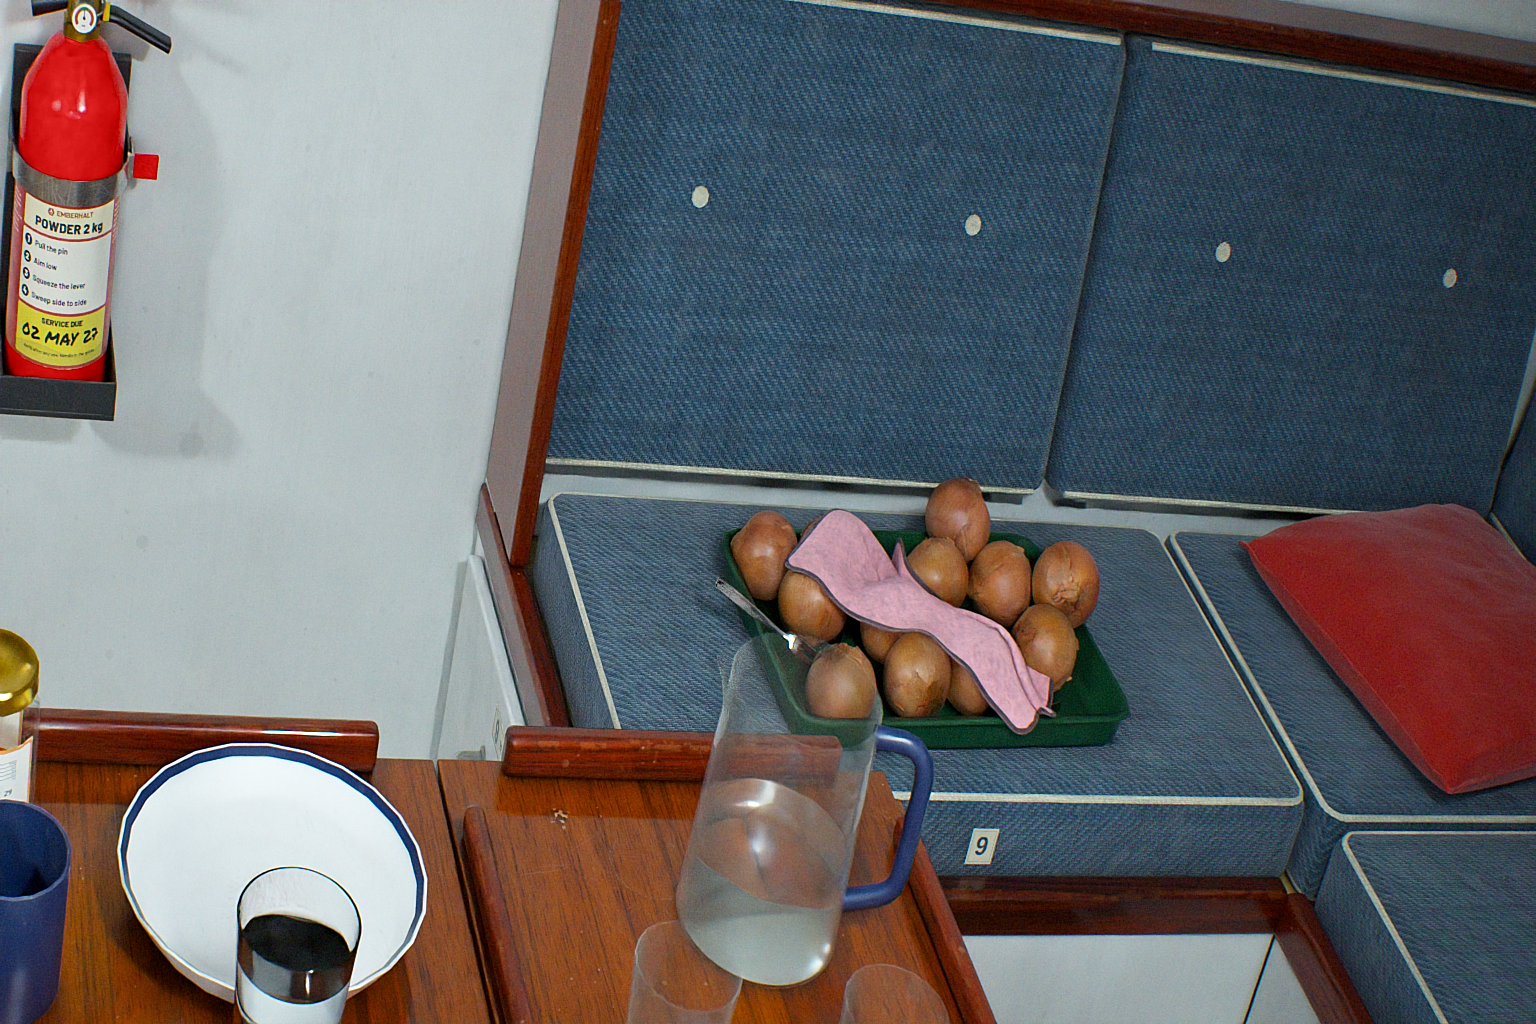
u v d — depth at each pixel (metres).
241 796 1.785
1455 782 2.580
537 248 2.686
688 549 2.710
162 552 2.828
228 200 2.658
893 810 1.951
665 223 2.678
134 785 1.792
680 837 1.875
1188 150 2.799
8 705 1.643
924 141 2.717
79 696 2.886
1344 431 2.984
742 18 2.619
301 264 2.710
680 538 2.723
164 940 1.667
